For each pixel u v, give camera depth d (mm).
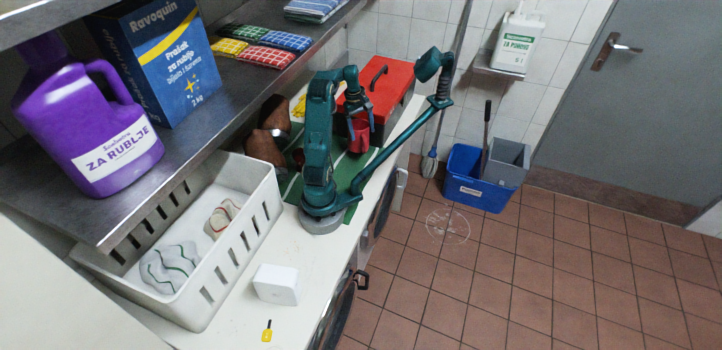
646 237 2028
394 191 1833
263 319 865
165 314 811
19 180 664
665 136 1760
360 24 2057
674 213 2022
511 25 1574
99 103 546
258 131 1125
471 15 1762
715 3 1355
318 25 1144
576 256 1950
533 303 1768
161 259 940
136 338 574
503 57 1684
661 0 1417
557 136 2008
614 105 1764
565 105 1868
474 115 2146
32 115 486
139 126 624
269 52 971
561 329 1674
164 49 691
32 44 463
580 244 2005
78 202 621
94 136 557
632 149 1875
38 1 398
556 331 1668
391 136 1357
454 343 1641
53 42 481
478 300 1785
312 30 1117
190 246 985
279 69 936
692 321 1687
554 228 2087
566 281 1846
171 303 707
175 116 762
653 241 2008
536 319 1711
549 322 1700
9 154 700
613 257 1942
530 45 1597
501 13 1698
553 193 2281
